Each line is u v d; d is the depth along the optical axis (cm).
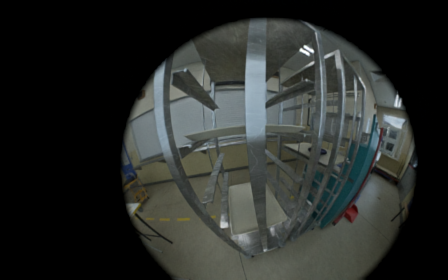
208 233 80.4
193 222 88.1
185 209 104.0
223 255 59.8
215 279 32.4
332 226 89.1
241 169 245.7
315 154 24.1
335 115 50.4
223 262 52.3
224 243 73.7
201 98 21.5
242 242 44.6
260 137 17.3
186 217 91.3
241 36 8.6
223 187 50.0
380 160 207.7
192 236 68.7
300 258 60.1
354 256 40.3
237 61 22.0
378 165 207.2
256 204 25.4
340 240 66.8
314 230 90.2
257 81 11.8
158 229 50.1
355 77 17.4
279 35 9.0
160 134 7.8
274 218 48.4
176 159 11.7
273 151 261.5
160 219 65.7
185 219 87.5
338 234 75.4
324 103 17.4
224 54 15.5
